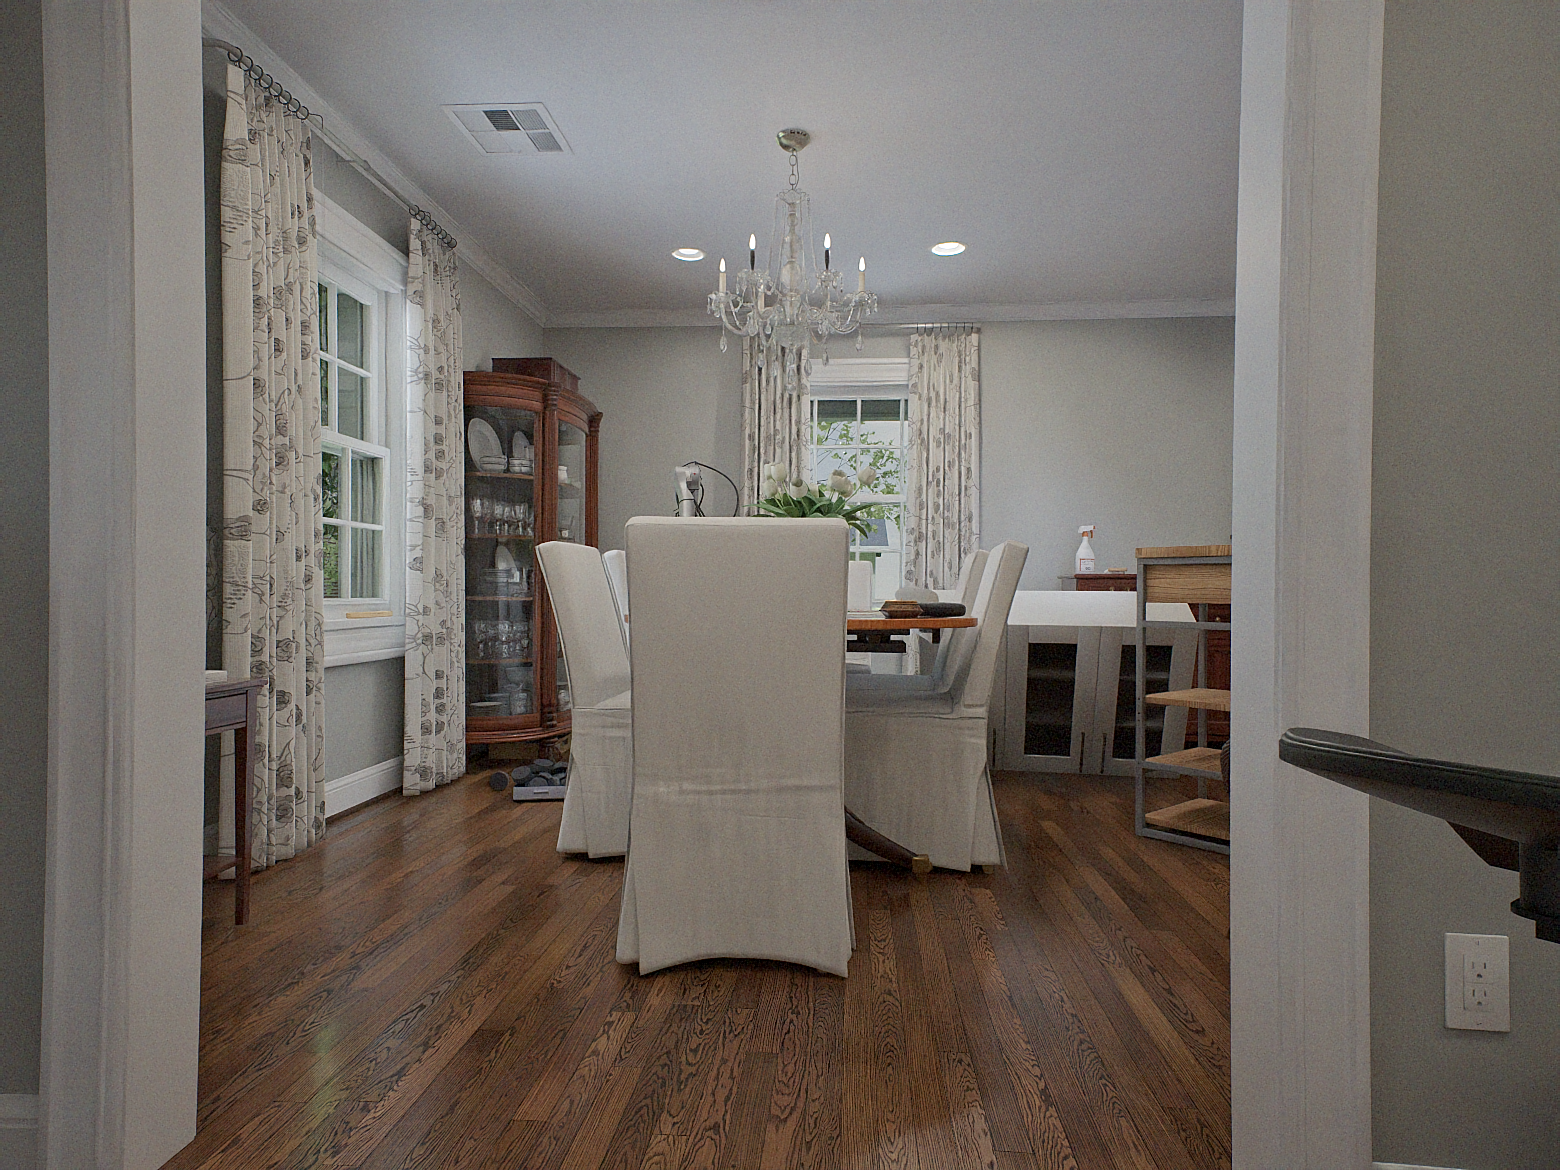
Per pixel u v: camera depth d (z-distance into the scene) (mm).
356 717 3429
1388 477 1134
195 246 1372
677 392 5360
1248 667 1218
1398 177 1132
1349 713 1119
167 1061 1335
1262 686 1176
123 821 1253
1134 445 5158
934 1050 1652
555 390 4280
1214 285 4856
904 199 3804
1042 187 3691
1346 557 1121
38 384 1270
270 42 2788
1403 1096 1135
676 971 1979
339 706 3317
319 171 3189
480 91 3025
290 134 2830
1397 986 1135
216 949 2105
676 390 5360
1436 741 1131
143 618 1274
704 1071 1574
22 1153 1257
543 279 4817
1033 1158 1347
